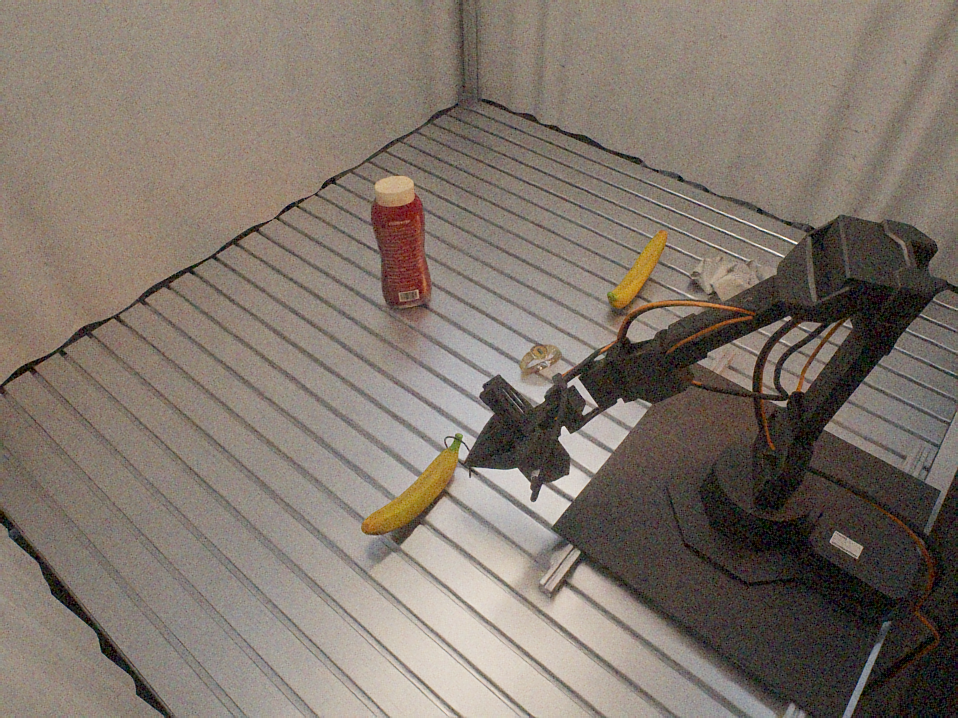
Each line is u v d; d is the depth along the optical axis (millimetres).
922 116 1127
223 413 1086
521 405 862
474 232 1377
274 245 1359
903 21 1072
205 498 985
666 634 849
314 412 1084
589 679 816
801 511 838
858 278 578
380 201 1071
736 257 1322
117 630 862
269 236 1381
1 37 912
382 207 1074
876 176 1229
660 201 1436
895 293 573
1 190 1009
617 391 791
